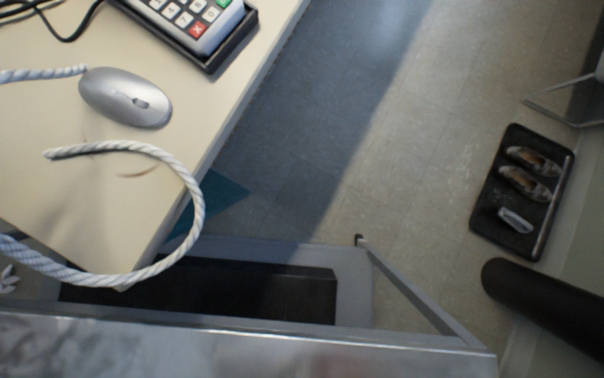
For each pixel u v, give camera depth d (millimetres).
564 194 1188
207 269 825
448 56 1319
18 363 386
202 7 246
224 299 810
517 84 1298
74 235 249
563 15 1373
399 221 1170
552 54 1331
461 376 393
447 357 397
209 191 690
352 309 902
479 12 1368
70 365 387
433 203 1187
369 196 1188
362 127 1245
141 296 808
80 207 254
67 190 256
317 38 1325
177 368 388
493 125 1258
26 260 183
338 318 897
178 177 260
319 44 1320
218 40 261
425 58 1315
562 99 1288
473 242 1159
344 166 1210
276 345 396
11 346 390
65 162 261
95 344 392
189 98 275
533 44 1339
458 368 394
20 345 390
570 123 1243
